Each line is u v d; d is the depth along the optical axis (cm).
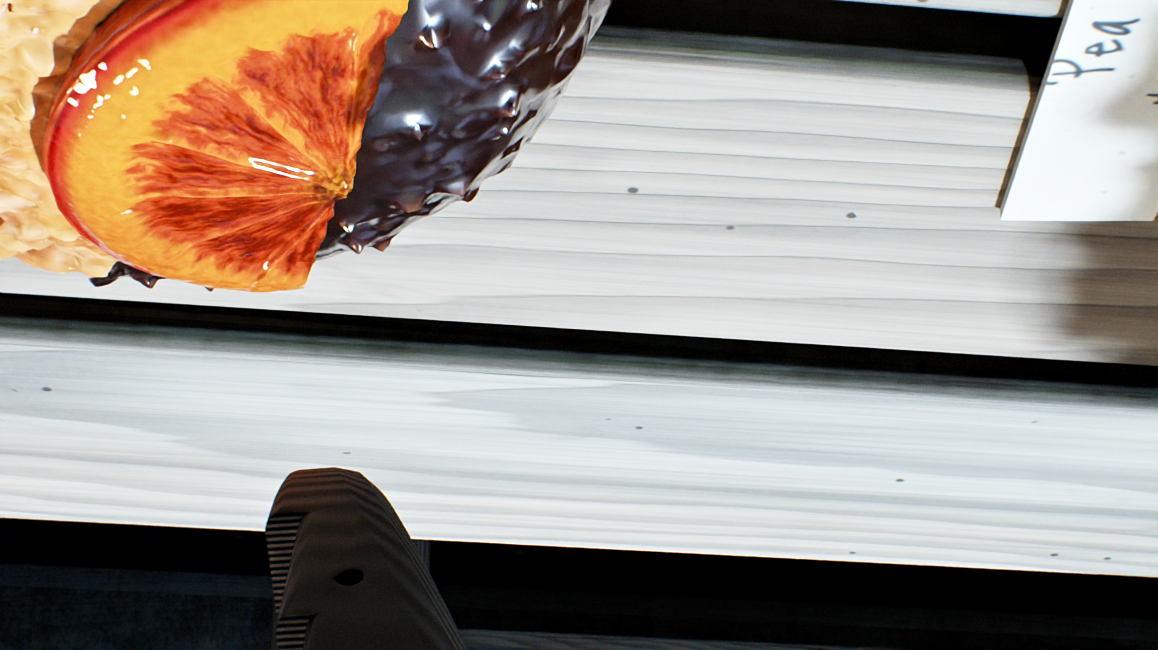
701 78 22.0
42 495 31.5
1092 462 30.4
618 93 22.3
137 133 17.8
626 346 28.1
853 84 22.1
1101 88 21.9
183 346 27.5
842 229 24.7
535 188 23.9
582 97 22.3
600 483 31.1
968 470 30.7
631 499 31.6
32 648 278.6
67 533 277.2
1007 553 33.4
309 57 17.5
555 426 29.4
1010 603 300.4
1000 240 24.9
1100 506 31.8
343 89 17.9
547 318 26.6
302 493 12.9
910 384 28.5
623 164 23.5
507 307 26.4
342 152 18.6
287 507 12.8
